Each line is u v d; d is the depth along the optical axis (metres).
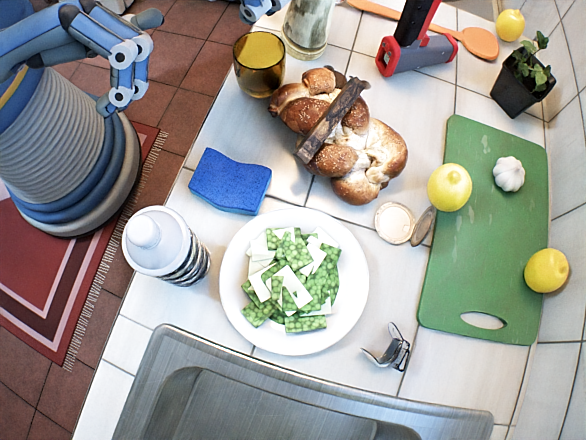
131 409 0.373
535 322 0.390
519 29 0.570
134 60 0.353
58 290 1.186
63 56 0.393
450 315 0.409
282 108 0.512
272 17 0.650
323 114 0.463
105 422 0.366
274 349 0.395
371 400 0.375
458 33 0.620
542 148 0.508
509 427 0.336
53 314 1.144
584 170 0.404
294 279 0.414
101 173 1.164
